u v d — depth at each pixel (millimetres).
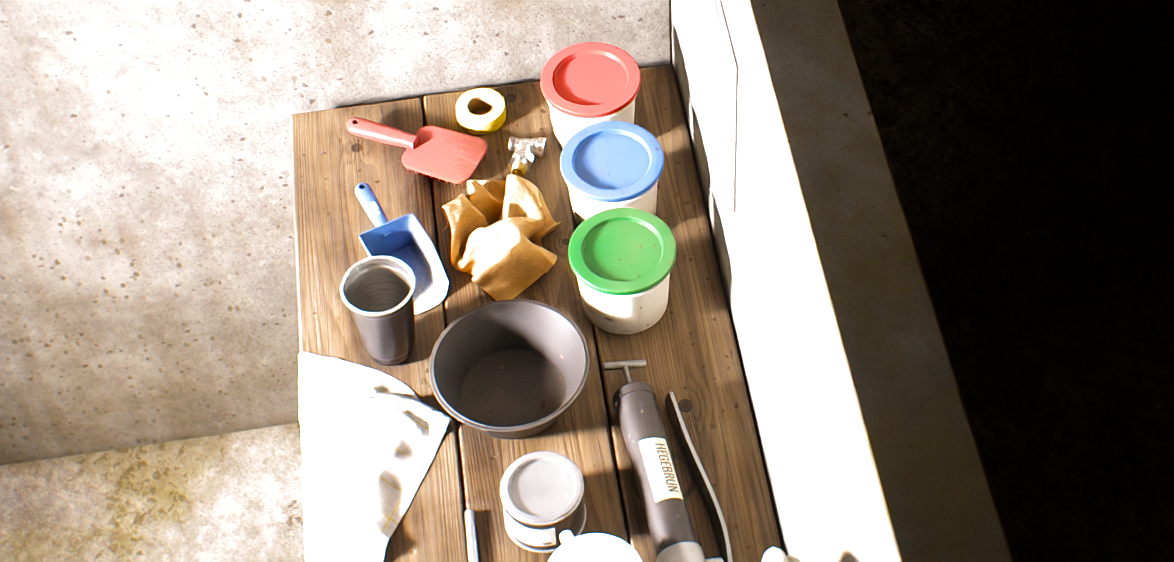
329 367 2560
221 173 2995
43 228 3018
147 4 2711
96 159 2924
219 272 3170
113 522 3390
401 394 2534
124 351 3281
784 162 1990
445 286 2638
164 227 3065
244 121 2918
